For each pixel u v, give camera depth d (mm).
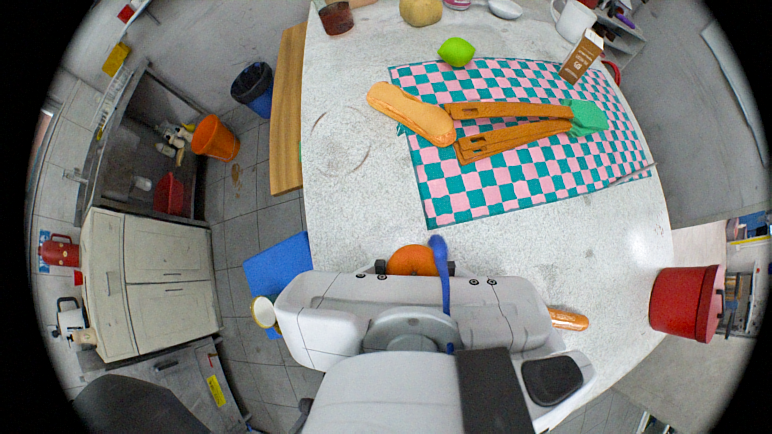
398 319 110
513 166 257
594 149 253
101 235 300
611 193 242
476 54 292
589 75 277
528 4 321
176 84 723
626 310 212
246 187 1096
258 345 955
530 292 139
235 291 1009
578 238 238
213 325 876
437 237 63
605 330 212
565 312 209
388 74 293
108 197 364
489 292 145
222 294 1011
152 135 869
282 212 1054
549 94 271
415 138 271
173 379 464
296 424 326
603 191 244
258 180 1096
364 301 140
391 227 257
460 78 282
